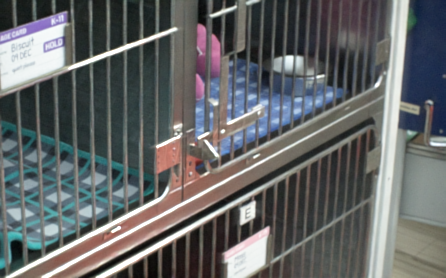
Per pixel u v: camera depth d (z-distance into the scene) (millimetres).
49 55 1526
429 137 2463
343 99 2174
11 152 2019
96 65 1898
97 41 1879
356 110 2258
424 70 2435
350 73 2348
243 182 2013
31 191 1882
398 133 2525
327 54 2081
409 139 2594
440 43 2395
